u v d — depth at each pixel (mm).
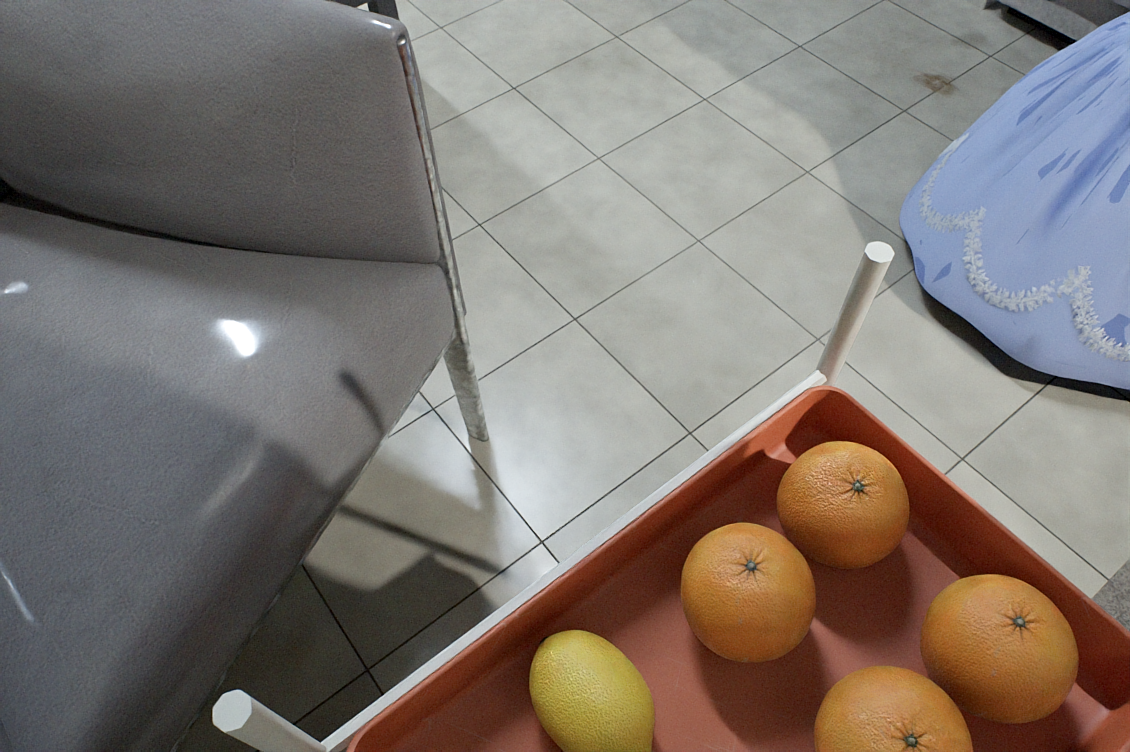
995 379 1342
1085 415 1300
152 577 712
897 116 1716
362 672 1103
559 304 1453
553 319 1434
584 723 408
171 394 775
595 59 1851
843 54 1839
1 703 659
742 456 512
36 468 728
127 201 852
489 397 1346
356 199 818
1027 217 1239
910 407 1316
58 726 655
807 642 478
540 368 1376
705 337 1404
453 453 1289
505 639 453
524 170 1651
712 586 432
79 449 739
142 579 708
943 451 1270
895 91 1762
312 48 717
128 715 688
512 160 1668
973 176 1327
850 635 480
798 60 1831
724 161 1651
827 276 1474
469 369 1127
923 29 1884
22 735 651
